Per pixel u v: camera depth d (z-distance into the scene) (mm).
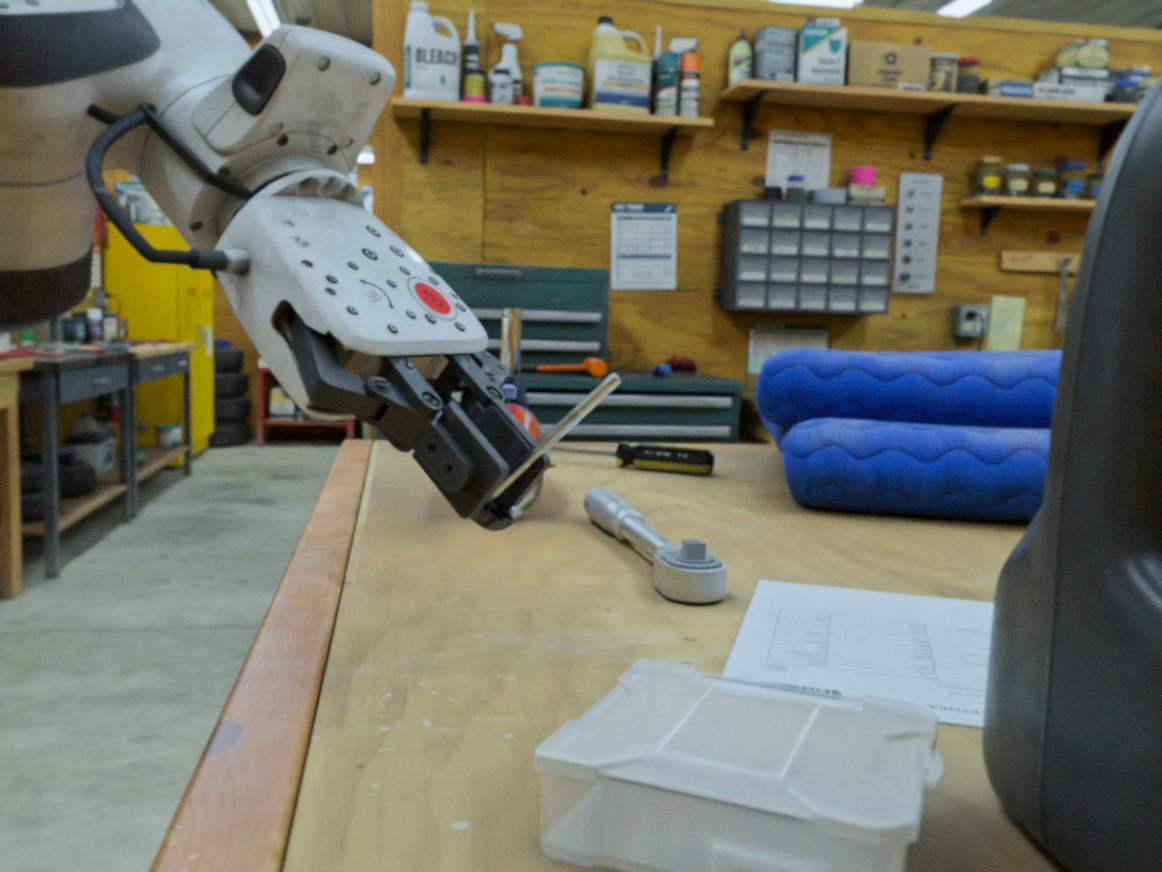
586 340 3044
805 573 680
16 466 3894
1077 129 3612
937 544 788
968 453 863
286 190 473
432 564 672
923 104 3367
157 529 5170
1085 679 290
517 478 459
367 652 493
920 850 324
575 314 3003
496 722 413
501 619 554
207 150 473
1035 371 935
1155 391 279
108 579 4201
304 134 488
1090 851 289
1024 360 951
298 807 338
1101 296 289
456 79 3076
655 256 3400
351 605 572
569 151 3318
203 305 7649
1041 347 3681
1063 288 3618
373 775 363
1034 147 3592
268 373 8773
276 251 446
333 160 513
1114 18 7557
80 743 2629
